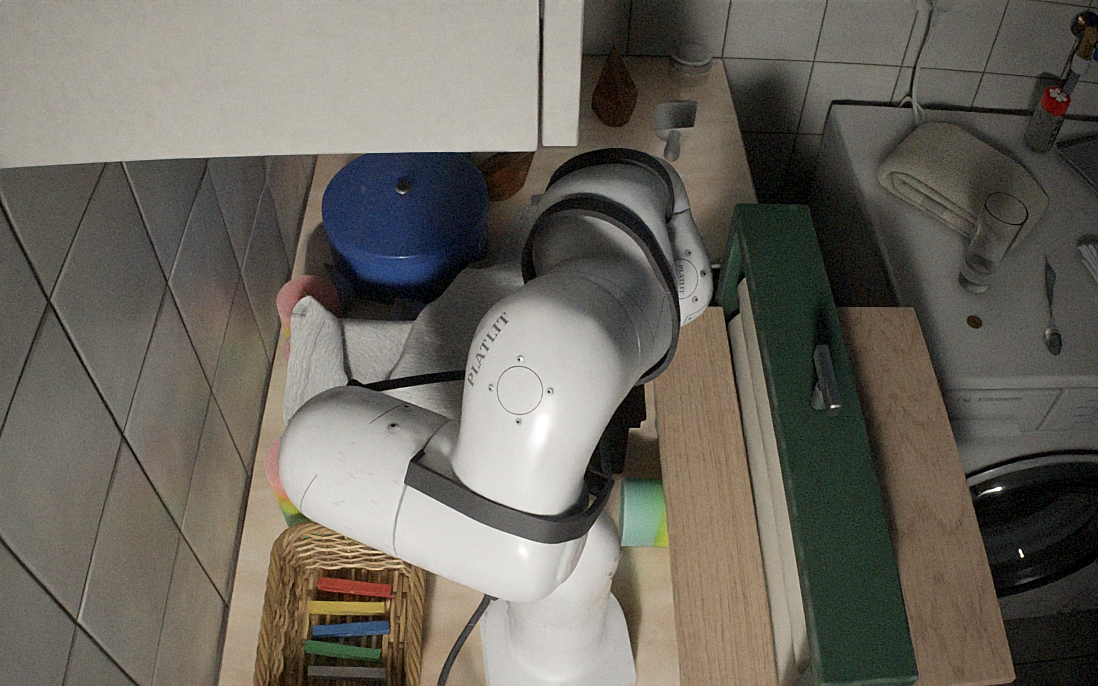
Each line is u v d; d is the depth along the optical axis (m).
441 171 1.179
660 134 1.345
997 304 1.238
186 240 0.820
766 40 1.463
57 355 0.576
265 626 0.831
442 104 0.461
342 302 1.126
